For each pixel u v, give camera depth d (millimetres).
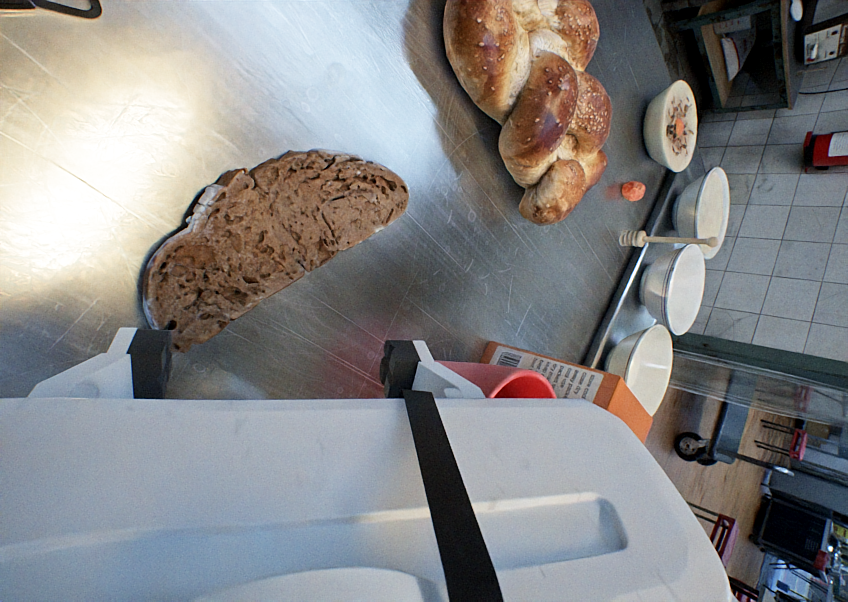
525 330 484
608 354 608
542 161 382
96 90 216
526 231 459
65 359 224
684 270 664
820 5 2054
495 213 423
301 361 313
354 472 104
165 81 235
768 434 5918
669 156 568
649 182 622
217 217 249
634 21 537
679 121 576
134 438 97
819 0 2052
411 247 362
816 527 5893
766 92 2606
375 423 119
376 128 325
